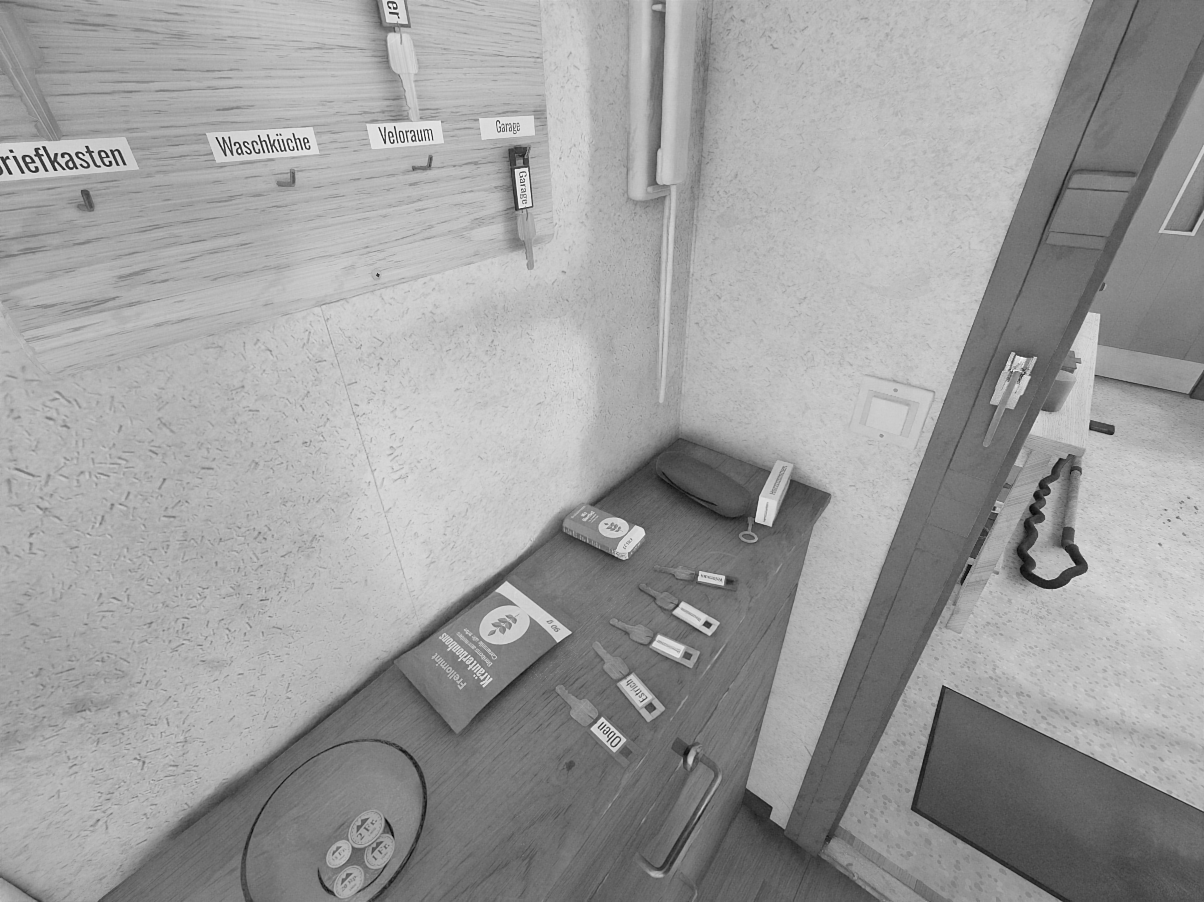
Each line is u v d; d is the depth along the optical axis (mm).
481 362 544
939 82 540
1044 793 1361
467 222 460
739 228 731
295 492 436
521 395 607
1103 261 559
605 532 692
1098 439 2734
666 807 655
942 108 547
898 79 559
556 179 542
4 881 360
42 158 262
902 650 853
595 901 543
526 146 482
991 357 605
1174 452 2628
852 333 699
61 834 383
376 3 352
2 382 287
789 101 629
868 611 861
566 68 506
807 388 772
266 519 424
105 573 352
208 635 419
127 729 395
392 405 480
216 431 375
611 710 520
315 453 438
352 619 524
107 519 343
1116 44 452
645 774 532
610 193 611
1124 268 3020
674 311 809
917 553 765
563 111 520
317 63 338
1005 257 559
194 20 288
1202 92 2589
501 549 671
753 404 839
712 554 693
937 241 599
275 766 481
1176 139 2702
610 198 614
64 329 288
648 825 613
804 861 1256
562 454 706
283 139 337
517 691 538
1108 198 470
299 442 424
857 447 764
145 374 334
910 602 806
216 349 359
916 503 734
